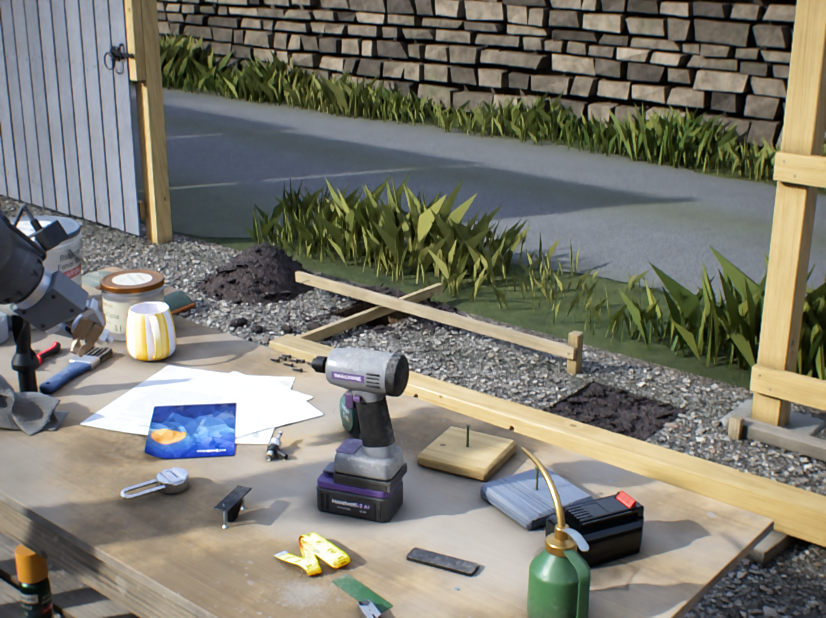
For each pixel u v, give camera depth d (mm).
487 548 1596
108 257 5728
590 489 1761
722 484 3168
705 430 3823
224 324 4798
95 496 1733
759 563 3020
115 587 1605
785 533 3086
